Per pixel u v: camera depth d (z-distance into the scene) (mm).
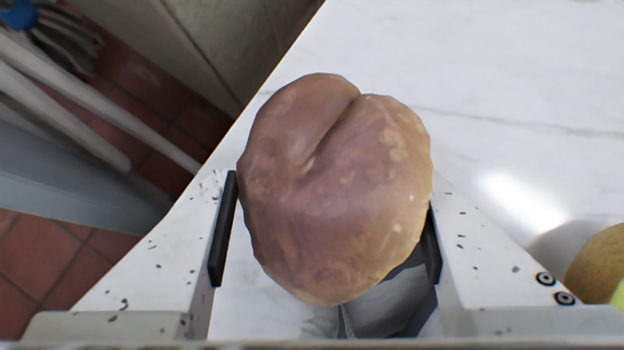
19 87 412
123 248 1046
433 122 201
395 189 100
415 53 204
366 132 105
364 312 186
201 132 1066
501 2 205
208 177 123
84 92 547
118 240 1048
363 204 101
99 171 666
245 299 196
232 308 196
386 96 111
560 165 196
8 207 337
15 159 355
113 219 499
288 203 110
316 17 208
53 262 1049
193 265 97
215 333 195
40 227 1059
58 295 1040
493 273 94
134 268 97
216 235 108
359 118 107
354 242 103
